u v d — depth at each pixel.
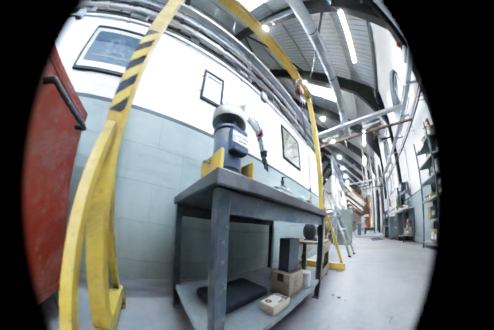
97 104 0.601
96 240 0.316
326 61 3.068
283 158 1.991
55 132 0.197
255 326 0.480
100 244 0.325
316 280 0.907
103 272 0.320
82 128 0.352
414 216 1.330
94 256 0.303
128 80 0.407
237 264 1.288
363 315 0.463
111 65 0.633
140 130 0.838
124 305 0.564
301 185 2.338
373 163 6.738
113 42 0.606
